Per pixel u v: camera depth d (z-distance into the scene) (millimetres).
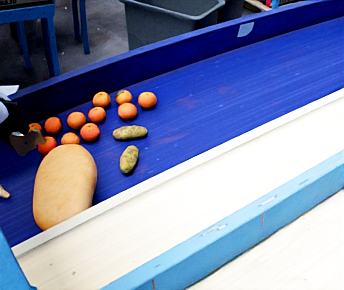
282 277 923
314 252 982
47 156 1104
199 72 1638
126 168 1200
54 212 999
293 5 1920
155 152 1305
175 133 1378
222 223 873
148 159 1279
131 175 1224
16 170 1162
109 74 1437
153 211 994
